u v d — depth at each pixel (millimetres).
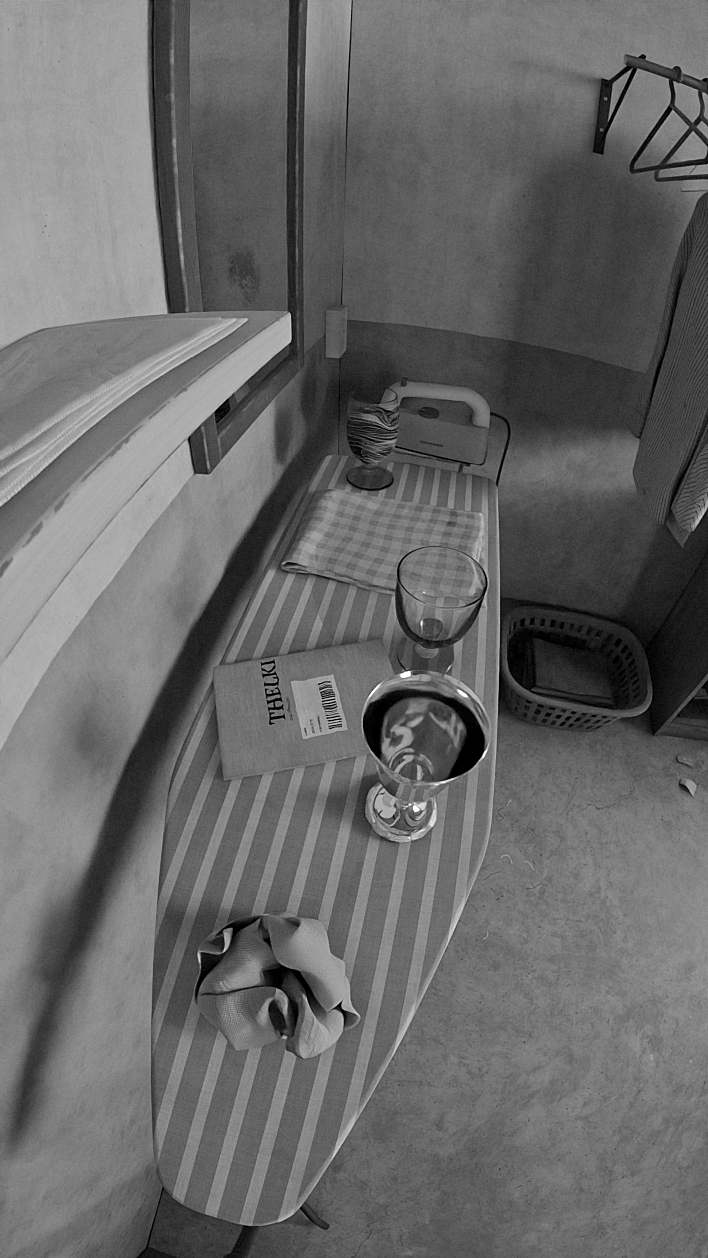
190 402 165
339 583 687
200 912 396
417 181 793
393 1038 328
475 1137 729
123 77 204
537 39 474
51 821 377
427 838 456
